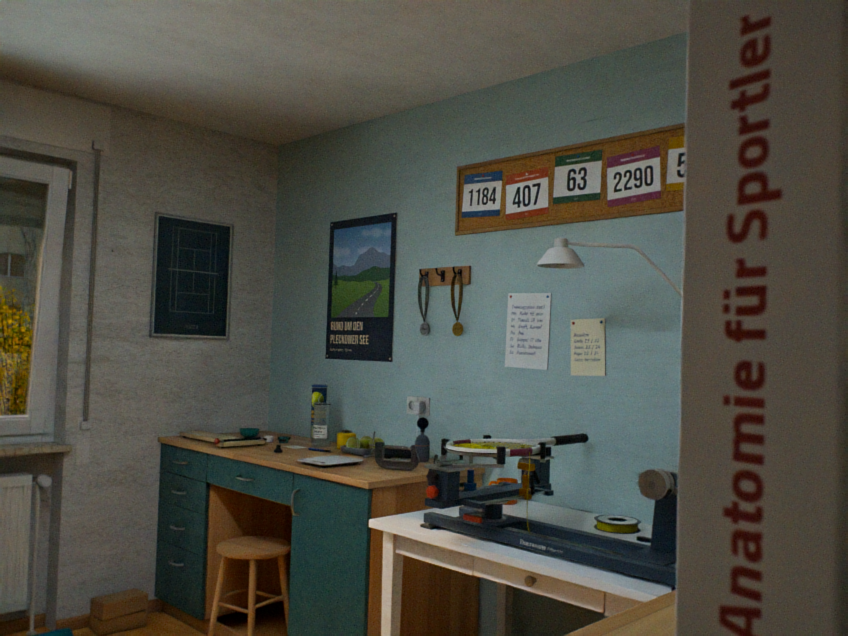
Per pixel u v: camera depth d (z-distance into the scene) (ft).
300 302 13.681
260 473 10.638
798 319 0.473
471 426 10.766
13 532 11.216
